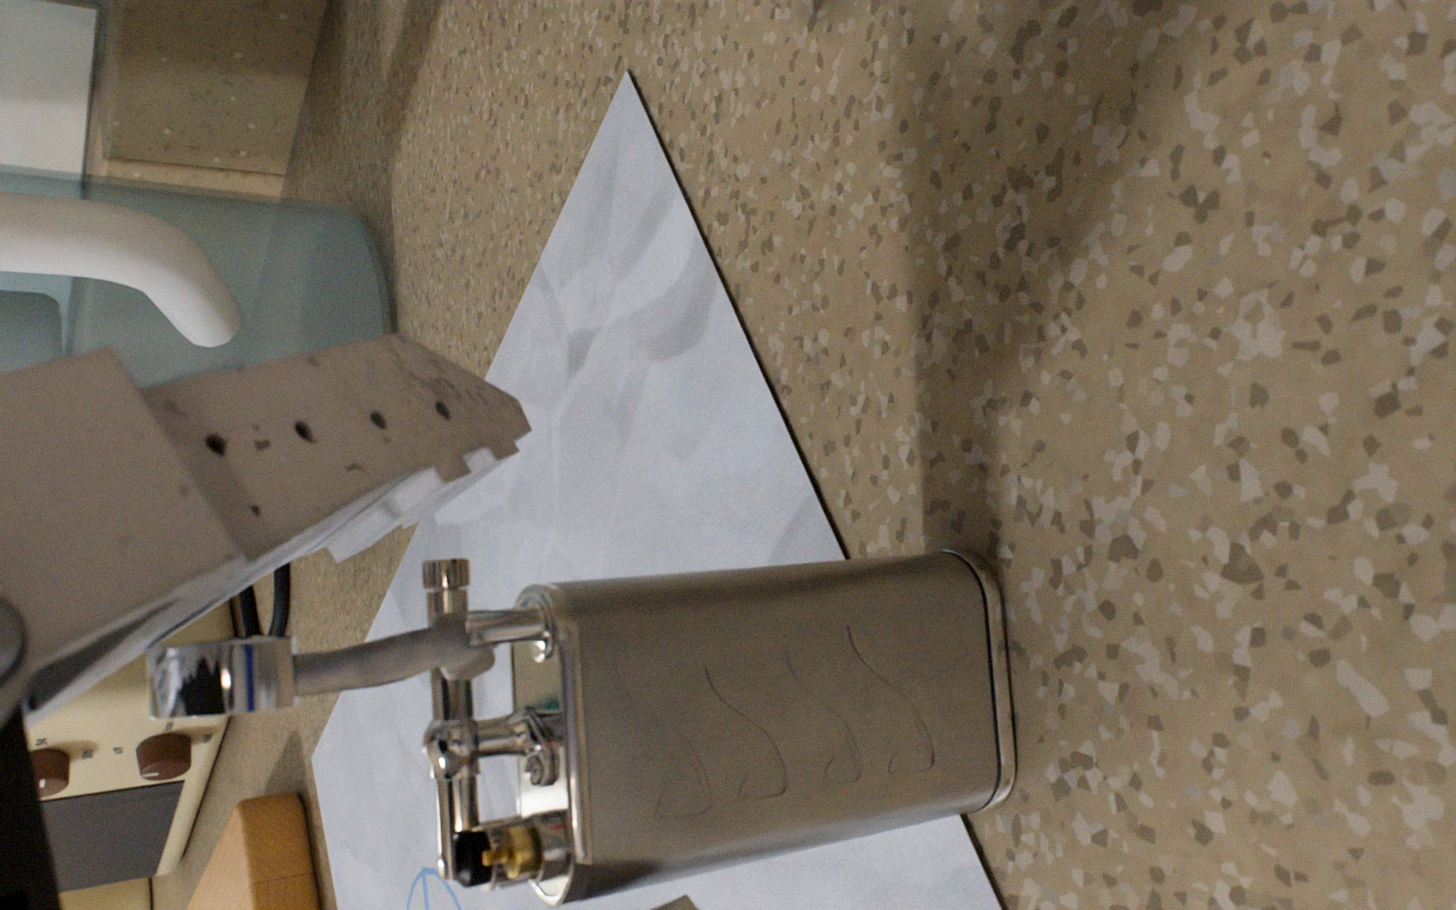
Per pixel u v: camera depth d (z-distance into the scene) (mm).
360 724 381
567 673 120
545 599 123
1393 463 111
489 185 290
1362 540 113
